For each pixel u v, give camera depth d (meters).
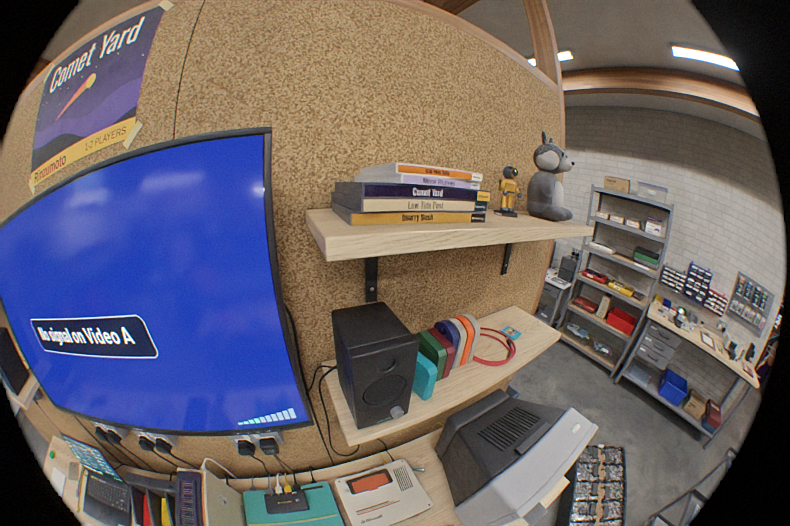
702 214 0.666
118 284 0.181
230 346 0.289
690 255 0.869
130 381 0.209
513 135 0.498
